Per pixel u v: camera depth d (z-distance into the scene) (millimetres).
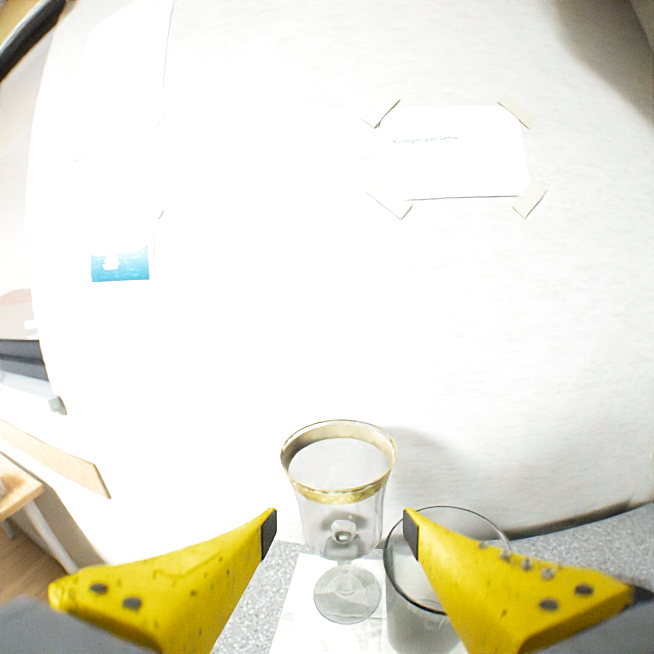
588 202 216
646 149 183
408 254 261
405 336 276
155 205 293
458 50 208
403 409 290
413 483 306
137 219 301
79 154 301
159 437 362
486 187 233
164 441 361
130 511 430
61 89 289
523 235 237
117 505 437
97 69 271
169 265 305
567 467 269
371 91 235
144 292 319
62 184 317
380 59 225
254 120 259
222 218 284
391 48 220
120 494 423
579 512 277
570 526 283
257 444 330
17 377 482
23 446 489
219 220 285
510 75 204
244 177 272
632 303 223
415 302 268
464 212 244
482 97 217
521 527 295
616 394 243
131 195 298
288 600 211
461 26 200
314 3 218
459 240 250
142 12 243
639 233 207
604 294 229
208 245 293
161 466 375
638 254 212
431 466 298
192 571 52
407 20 209
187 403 338
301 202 268
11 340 541
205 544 70
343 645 160
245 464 341
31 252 355
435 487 302
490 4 184
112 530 475
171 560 55
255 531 89
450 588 56
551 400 260
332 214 266
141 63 261
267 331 299
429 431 290
